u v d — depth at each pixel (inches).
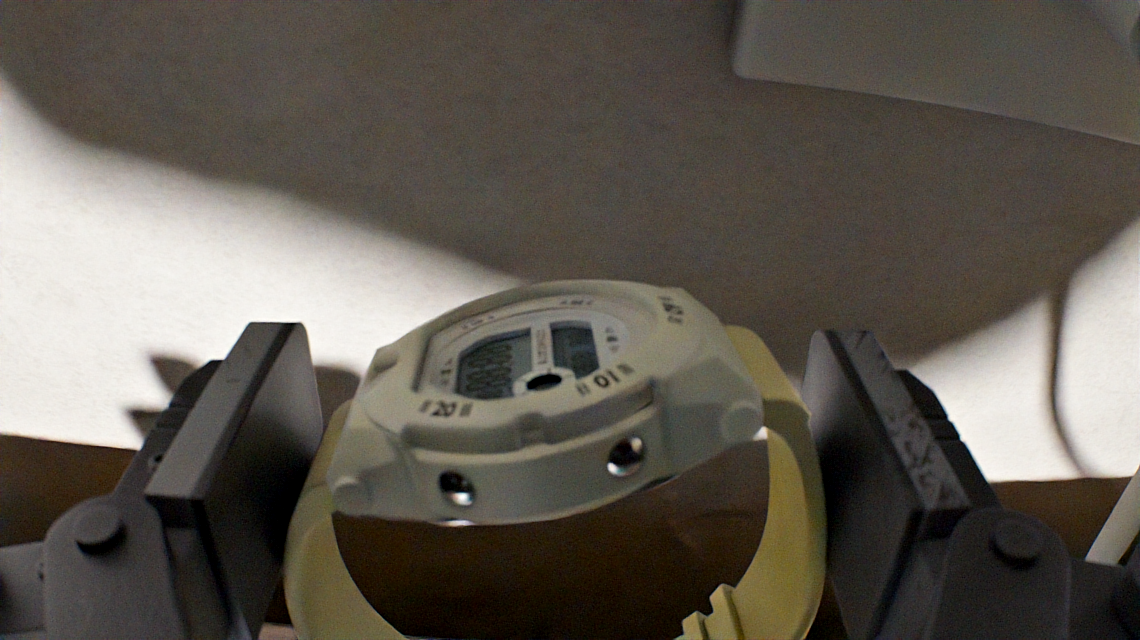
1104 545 4.94
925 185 6.59
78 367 8.82
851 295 7.73
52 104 5.84
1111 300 7.68
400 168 6.57
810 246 7.22
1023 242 7.07
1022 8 4.79
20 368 8.87
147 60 5.61
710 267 7.46
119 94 5.84
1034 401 9.20
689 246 7.26
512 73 5.86
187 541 2.81
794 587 4.02
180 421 3.46
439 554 12.56
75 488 11.42
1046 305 7.78
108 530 2.47
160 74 5.72
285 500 3.76
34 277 7.55
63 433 10.08
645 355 3.24
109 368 8.82
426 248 7.30
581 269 7.50
